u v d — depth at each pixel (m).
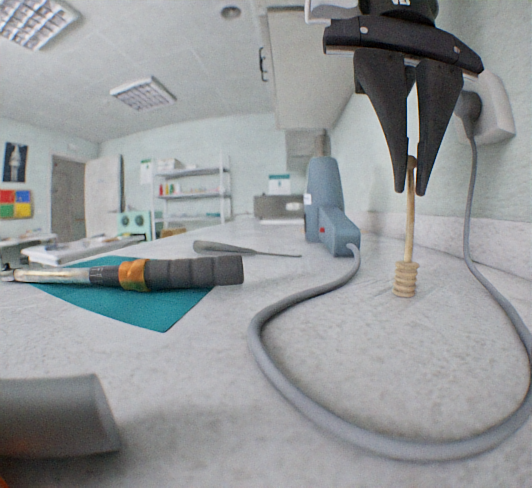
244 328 0.117
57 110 1.799
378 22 0.095
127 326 0.109
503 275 0.132
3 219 1.553
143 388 0.063
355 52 0.115
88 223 3.260
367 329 0.105
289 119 0.976
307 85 0.654
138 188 3.303
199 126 3.077
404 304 0.128
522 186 0.119
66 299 0.129
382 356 0.080
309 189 0.425
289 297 0.146
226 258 0.171
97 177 3.138
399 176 0.131
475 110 0.142
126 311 0.127
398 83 0.109
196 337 0.106
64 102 1.698
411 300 0.132
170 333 0.108
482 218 0.182
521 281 0.105
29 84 1.079
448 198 0.271
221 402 0.062
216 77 1.961
